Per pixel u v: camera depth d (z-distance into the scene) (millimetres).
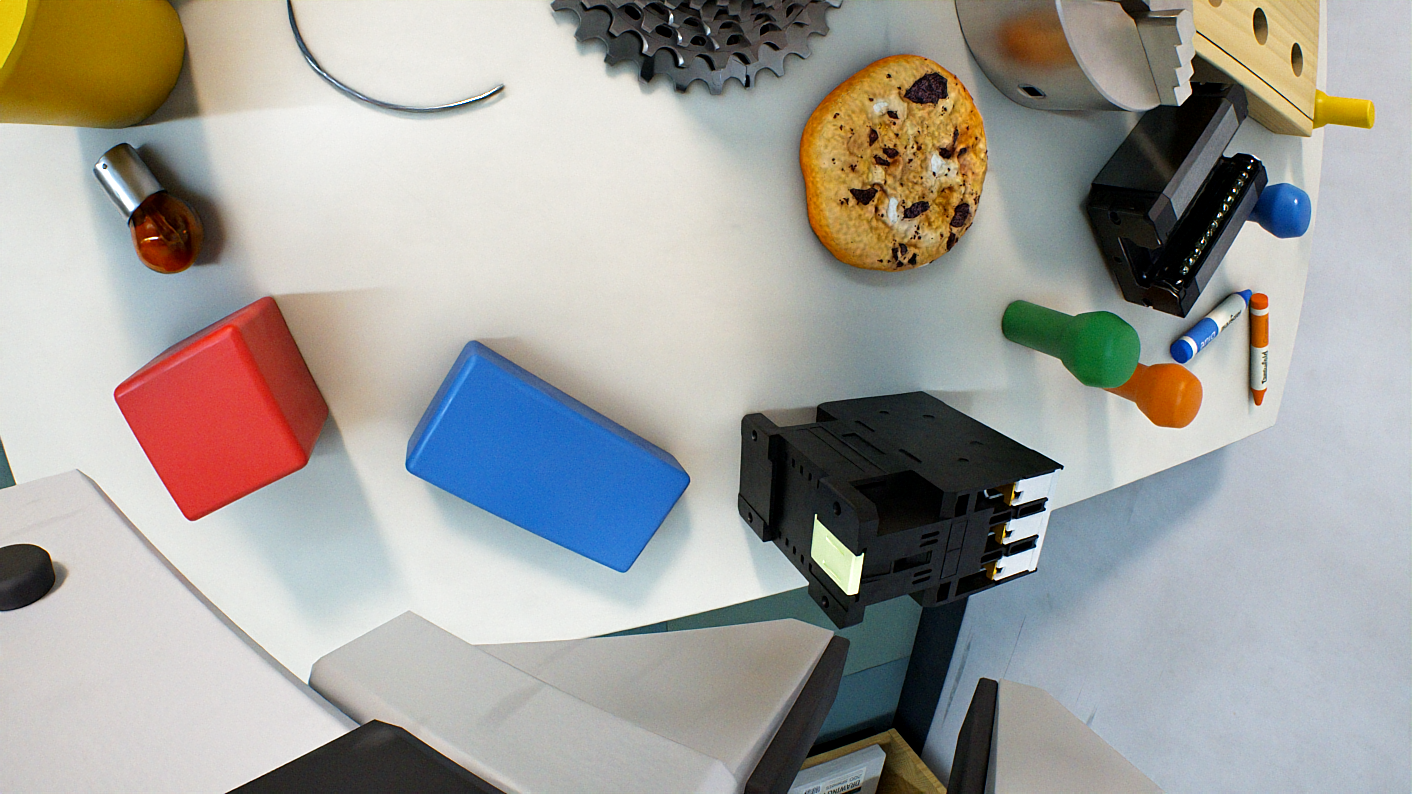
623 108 207
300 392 178
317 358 196
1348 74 404
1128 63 212
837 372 273
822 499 208
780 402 267
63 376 159
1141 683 697
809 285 255
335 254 188
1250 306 395
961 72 248
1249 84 281
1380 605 421
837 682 65
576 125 203
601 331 230
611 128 208
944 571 212
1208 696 604
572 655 53
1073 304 316
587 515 226
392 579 230
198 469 151
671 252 230
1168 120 279
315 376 197
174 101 151
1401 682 389
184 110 153
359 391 205
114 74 112
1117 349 240
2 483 505
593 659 53
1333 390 473
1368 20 367
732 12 189
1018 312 290
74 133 139
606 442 220
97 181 138
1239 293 371
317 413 187
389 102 179
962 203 253
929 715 1108
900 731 1194
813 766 1066
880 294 268
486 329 215
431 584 236
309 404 182
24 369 152
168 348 167
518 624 256
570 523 225
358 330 198
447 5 175
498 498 212
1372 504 436
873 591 202
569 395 234
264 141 167
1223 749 575
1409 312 392
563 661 52
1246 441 570
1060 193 289
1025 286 298
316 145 174
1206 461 618
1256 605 555
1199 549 628
